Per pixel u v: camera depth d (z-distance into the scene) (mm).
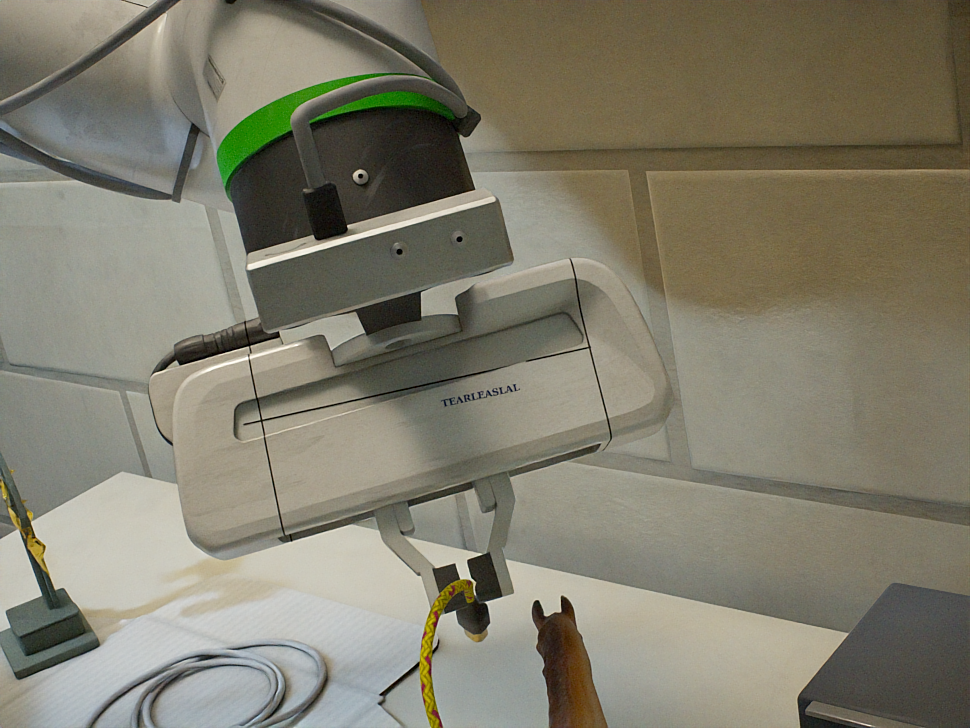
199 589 993
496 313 540
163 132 660
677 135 762
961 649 625
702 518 864
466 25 826
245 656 882
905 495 759
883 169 692
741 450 821
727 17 712
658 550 900
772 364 782
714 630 818
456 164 550
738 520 846
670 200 781
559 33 785
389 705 811
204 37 555
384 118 532
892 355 729
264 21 536
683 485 864
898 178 686
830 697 612
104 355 1245
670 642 816
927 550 765
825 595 825
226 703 841
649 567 911
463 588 517
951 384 713
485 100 840
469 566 532
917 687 605
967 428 717
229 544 524
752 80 718
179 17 579
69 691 889
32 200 1220
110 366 1246
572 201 829
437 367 542
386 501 529
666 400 539
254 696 843
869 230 708
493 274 895
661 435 859
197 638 925
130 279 1168
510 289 536
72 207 1182
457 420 535
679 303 807
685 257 791
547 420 536
